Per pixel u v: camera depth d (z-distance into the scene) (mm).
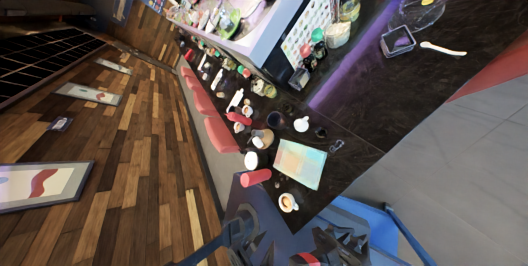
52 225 906
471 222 616
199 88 1437
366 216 704
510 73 314
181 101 3765
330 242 280
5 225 808
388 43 403
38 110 1421
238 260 267
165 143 2121
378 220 672
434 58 352
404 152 808
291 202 459
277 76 552
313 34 462
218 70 1274
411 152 789
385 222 655
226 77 1128
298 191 505
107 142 1582
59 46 2421
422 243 690
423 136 773
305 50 470
